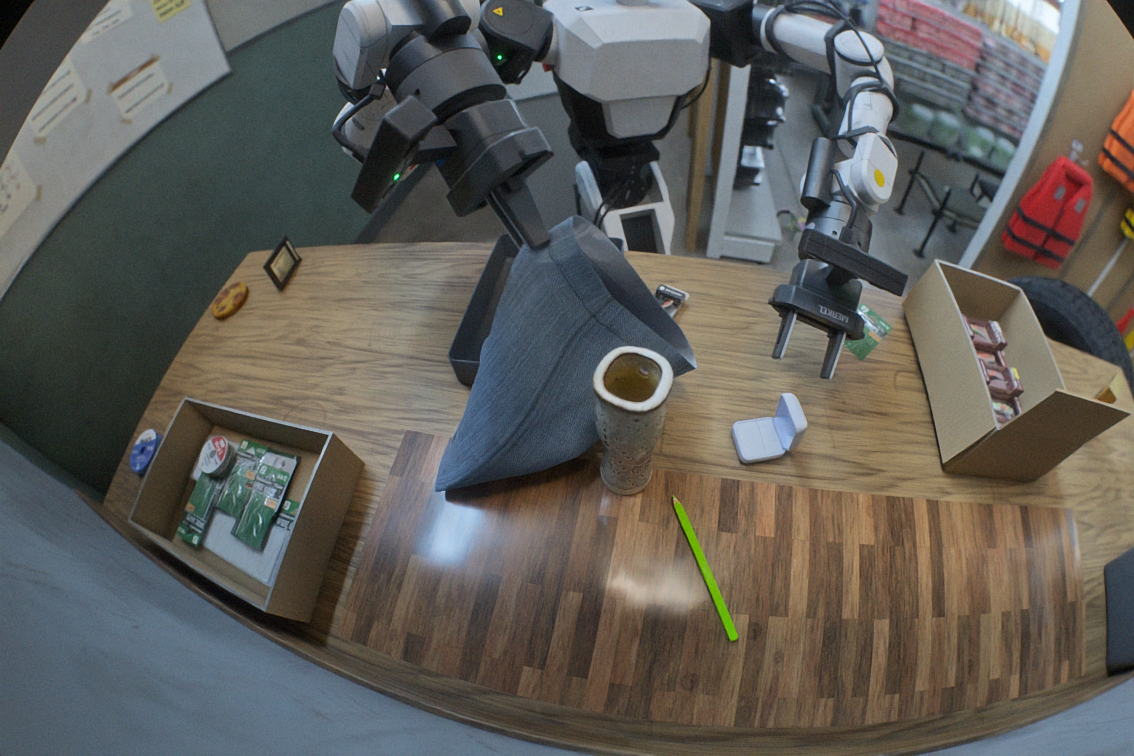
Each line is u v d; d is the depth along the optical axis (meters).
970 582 0.381
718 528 0.468
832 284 0.457
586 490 0.506
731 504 0.481
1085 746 0.085
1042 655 0.295
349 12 0.244
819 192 0.441
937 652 0.348
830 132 2.577
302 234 1.699
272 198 1.466
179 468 0.526
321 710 0.214
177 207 1.028
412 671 0.407
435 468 0.536
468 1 0.289
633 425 0.362
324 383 0.625
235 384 0.647
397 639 0.426
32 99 0.078
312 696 0.236
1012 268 1.361
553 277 0.379
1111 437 0.424
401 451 0.552
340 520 0.500
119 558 0.294
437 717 0.309
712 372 0.578
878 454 0.491
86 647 0.097
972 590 0.375
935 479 0.461
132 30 0.537
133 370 0.983
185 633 0.219
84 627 0.112
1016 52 1.498
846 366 0.566
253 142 1.269
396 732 0.230
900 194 2.234
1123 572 0.264
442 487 0.492
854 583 0.413
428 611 0.443
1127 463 0.387
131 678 0.106
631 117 0.695
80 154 0.580
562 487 0.511
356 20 0.245
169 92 0.805
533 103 1.469
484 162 0.305
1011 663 0.308
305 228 1.709
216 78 0.967
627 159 0.821
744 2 0.528
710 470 0.506
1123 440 0.412
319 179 1.709
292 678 0.257
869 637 0.377
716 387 0.566
